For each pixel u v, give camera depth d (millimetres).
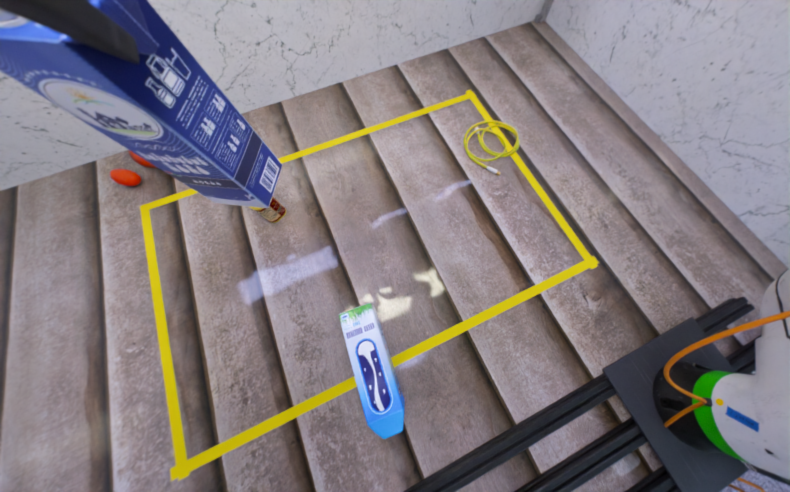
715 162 675
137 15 163
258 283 611
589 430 514
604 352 563
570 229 662
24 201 683
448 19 810
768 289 412
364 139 758
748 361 530
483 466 469
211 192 296
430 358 557
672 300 602
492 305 596
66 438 505
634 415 492
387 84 835
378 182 708
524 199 692
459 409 525
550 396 534
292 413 521
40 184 701
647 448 504
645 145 755
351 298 600
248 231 657
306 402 528
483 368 551
